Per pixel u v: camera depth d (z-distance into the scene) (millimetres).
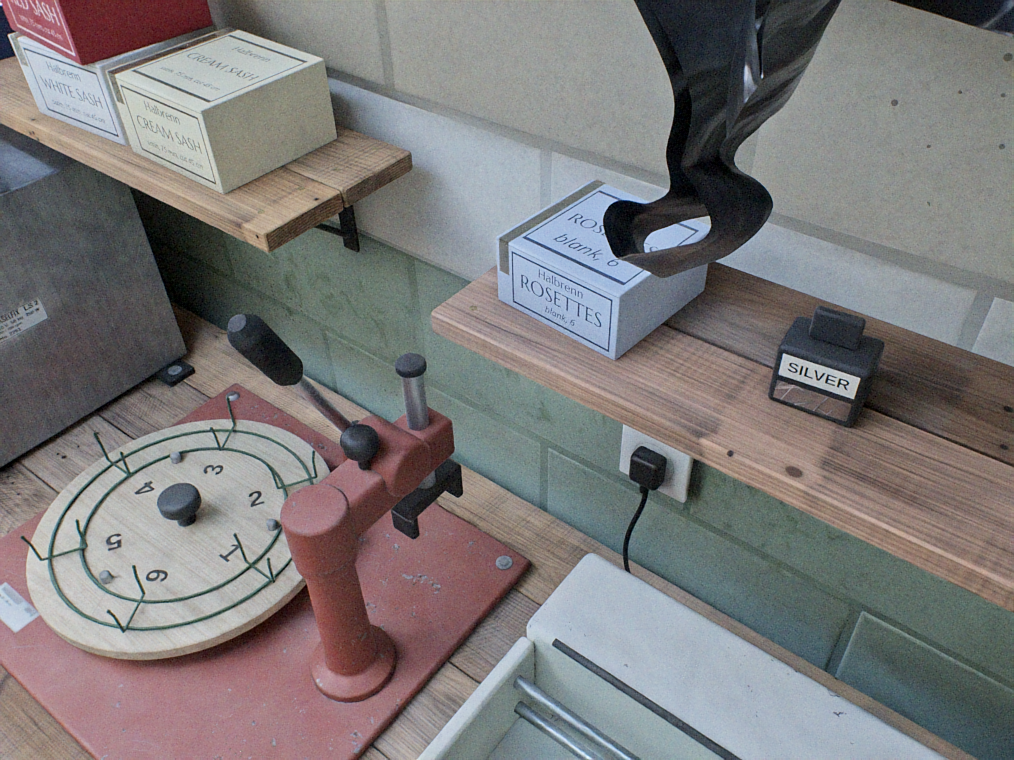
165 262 1502
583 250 660
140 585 971
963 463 572
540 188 870
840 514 552
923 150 624
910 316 697
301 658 978
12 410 1191
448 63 853
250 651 986
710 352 661
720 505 958
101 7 868
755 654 773
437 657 974
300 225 834
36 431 1232
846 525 554
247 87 836
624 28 715
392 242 1068
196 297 1500
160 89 836
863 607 910
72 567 1020
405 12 852
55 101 967
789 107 666
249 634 1003
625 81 741
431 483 930
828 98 644
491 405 1126
